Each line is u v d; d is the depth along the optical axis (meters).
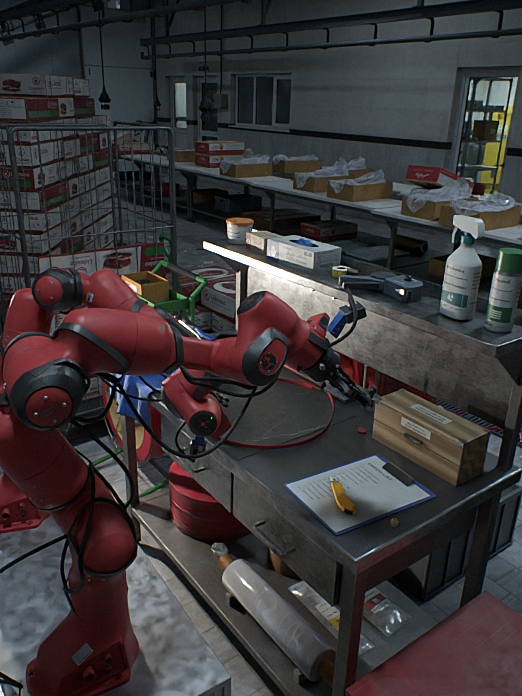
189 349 1.187
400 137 9.137
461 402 1.775
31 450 1.000
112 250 3.071
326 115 10.268
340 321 1.224
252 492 1.685
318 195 6.560
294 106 10.853
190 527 2.357
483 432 1.601
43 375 0.920
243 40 11.621
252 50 9.569
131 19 5.801
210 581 2.162
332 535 1.404
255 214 8.395
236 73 11.996
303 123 10.755
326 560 1.467
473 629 1.596
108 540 1.063
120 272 3.158
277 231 7.909
